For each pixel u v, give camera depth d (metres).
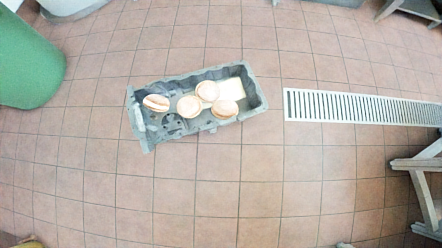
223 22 0.805
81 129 0.721
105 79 0.762
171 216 0.648
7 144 0.717
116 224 0.642
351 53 0.763
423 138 0.674
